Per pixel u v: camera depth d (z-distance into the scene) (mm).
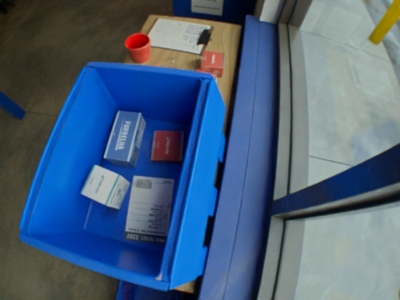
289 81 730
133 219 656
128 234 640
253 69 799
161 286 382
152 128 766
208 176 555
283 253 527
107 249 508
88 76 565
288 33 824
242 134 701
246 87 768
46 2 2313
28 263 1209
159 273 392
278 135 656
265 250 545
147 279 387
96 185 587
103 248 507
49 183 480
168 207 669
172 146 707
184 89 602
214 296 534
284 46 796
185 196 438
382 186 195
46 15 2174
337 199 283
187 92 612
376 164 212
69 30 2007
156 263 492
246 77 784
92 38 1930
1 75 1829
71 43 1921
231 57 891
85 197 644
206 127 520
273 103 744
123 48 1854
